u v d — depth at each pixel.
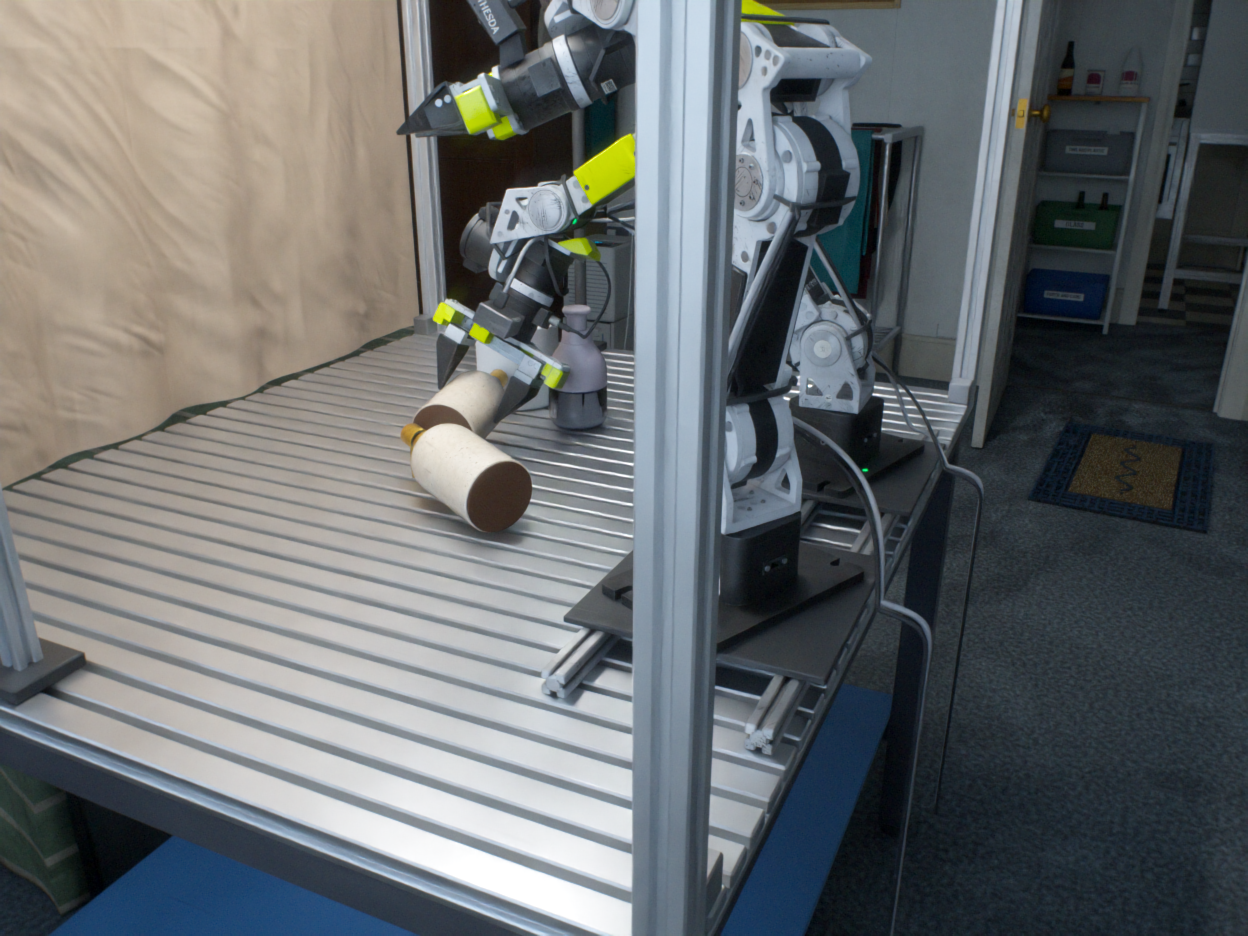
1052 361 4.263
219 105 1.277
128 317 1.210
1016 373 4.097
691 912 0.510
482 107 0.773
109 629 0.822
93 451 1.529
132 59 1.182
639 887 0.509
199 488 1.092
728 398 0.760
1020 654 2.160
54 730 0.701
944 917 1.495
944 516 1.433
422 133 0.885
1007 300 3.322
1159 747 1.866
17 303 1.086
